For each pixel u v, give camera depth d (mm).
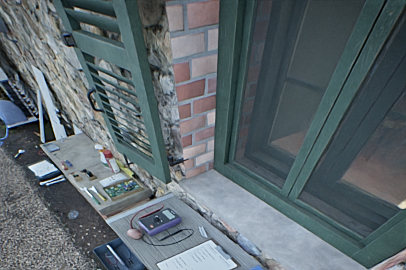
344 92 580
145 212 1261
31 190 2462
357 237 830
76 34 790
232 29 661
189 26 651
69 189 2467
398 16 438
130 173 1766
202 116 914
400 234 672
